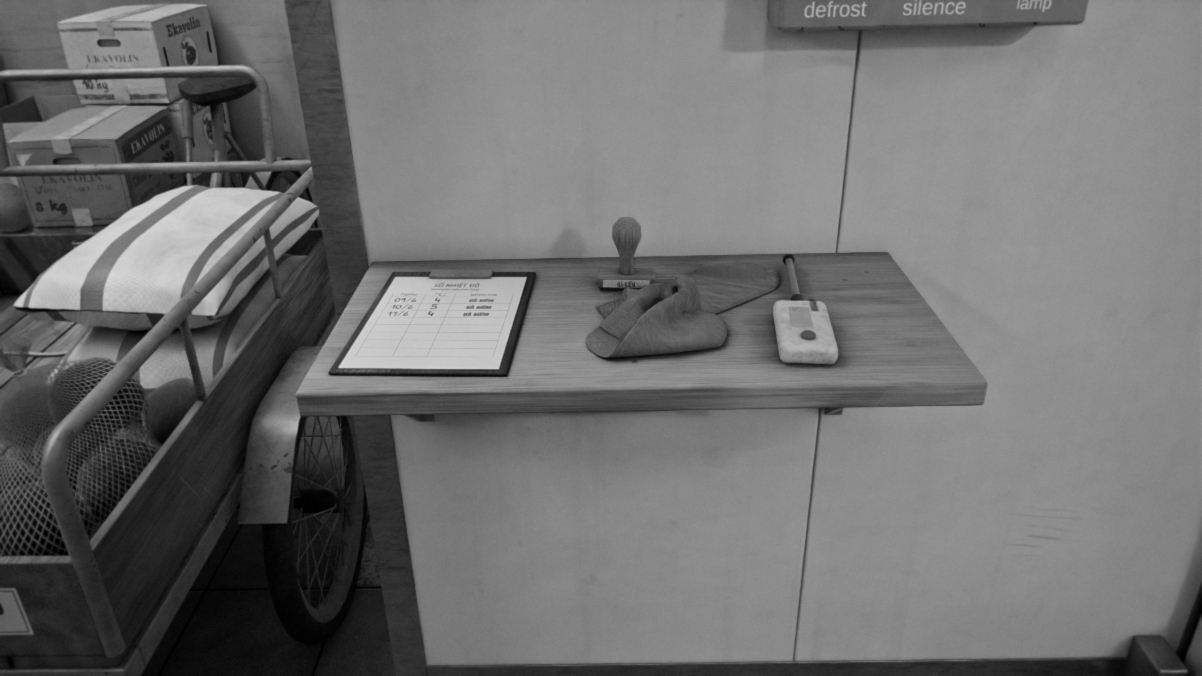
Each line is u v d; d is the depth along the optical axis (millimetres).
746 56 970
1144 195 1037
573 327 907
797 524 1252
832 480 1218
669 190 1037
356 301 975
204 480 1399
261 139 3345
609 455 1202
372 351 861
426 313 933
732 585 1302
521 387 803
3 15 3153
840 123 1002
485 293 974
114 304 1543
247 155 3372
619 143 1013
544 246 1069
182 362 1602
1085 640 1346
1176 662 1291
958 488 1223
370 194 1042
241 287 1657
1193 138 1007
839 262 1040
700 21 954
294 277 1835
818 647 1356
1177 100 988
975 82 981
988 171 1025
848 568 1287
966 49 965
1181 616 1324
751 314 924
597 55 970
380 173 1030
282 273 1919
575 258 1070
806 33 959
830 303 943
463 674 1380
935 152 1016
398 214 1052
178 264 1578
